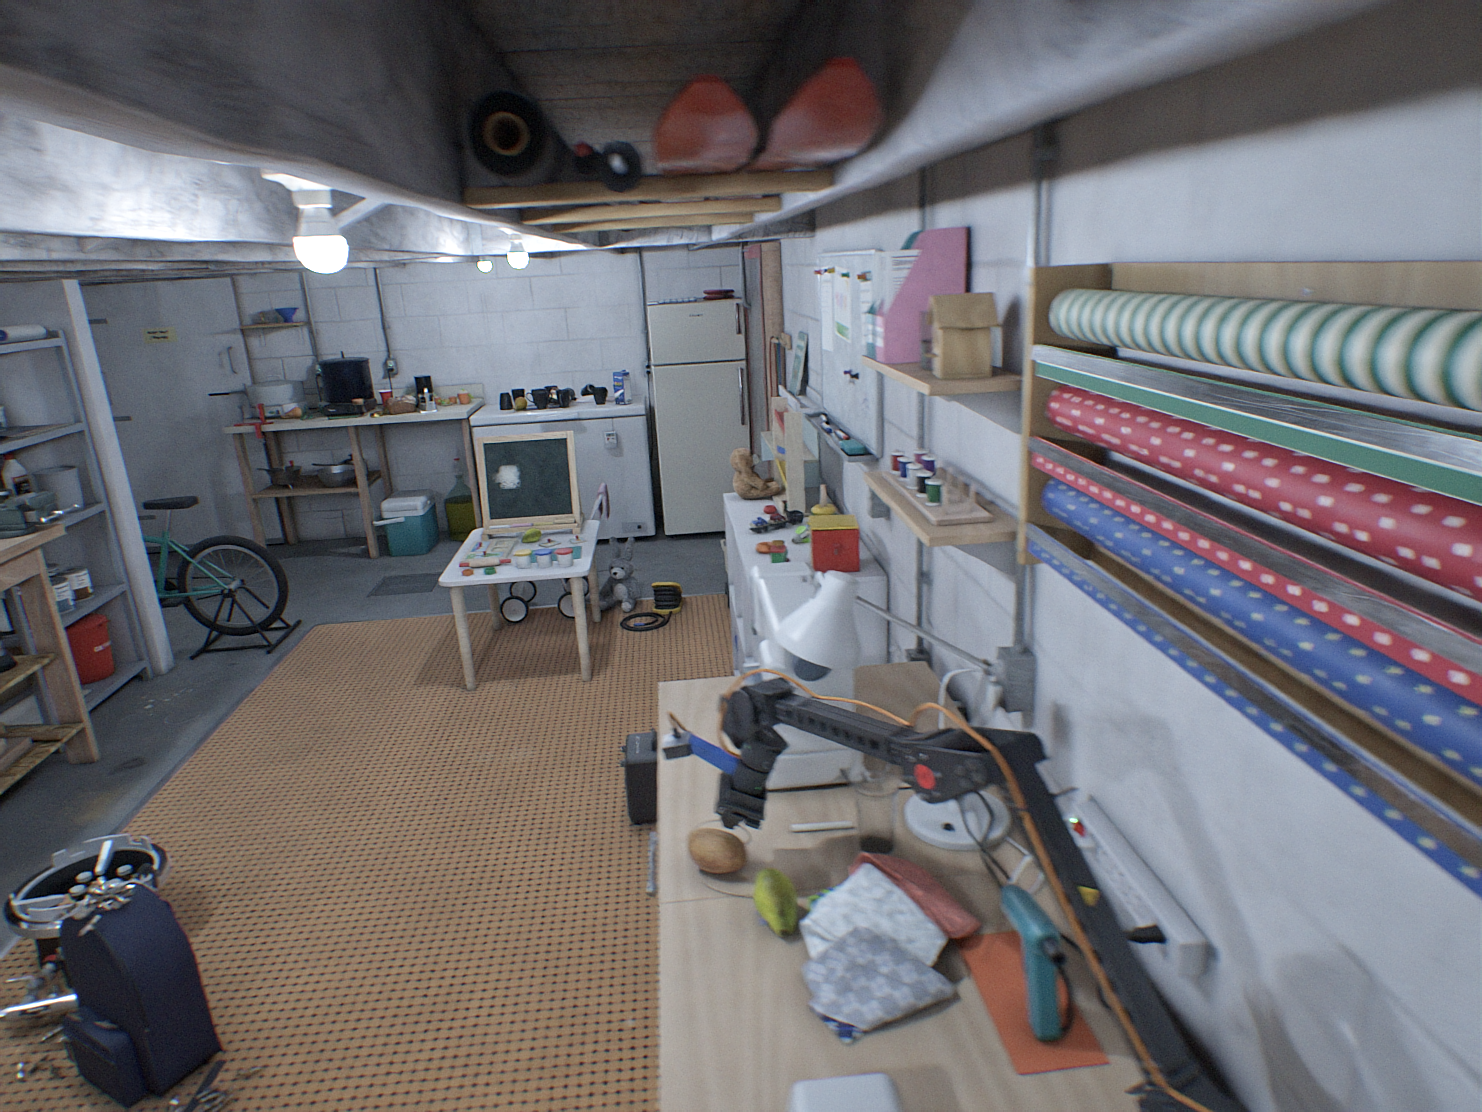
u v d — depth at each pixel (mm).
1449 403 616
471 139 910
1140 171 1129
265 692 3995
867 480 2002
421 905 2583
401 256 3376
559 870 2700
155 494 6115
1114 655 1293
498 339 6057
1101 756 1358
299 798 3156
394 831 2937
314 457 6187
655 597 4632
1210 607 891
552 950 2384
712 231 3342
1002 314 1621
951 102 628
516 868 2720
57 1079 2076
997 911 1347
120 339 5822
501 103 902
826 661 1390
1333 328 704
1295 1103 961
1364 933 842
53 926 2331
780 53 1381
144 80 390
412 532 5829
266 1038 2157
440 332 6017
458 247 3151
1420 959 778
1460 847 593
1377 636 655
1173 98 1047
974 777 924
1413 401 741
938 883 1371
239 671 4245
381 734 3568
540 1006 2205
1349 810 849
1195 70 1001
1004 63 530
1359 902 845
